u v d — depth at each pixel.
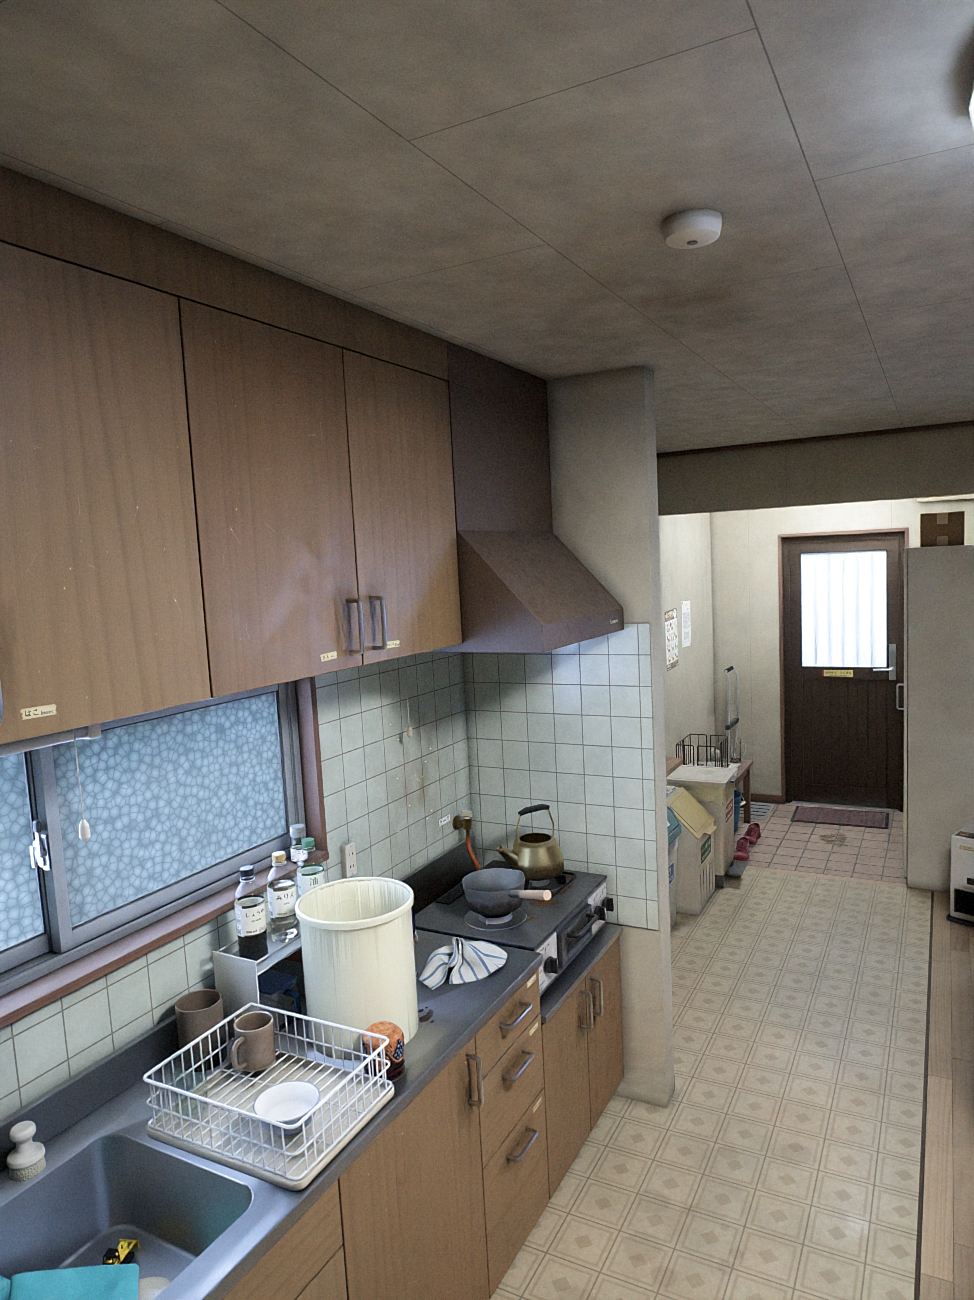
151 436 1.361
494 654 2.917
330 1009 1.796
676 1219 2.343
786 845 5.255
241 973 1.867
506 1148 2.087
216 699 2.051
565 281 1.748
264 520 1.589
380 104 1.040
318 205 1.322
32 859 1.674
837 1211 2.339
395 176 1.236
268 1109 1.558
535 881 2.710
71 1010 1.642
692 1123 2.737
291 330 1.651
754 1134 2.670
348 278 1.664
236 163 1.171
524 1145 2.177
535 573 2.371
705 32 0.926
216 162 1.165
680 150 1.199
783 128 1.149
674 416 3.560
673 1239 2.274
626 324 2.099
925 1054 3.037
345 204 1.323
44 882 1.692
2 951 1.625
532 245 1.538
